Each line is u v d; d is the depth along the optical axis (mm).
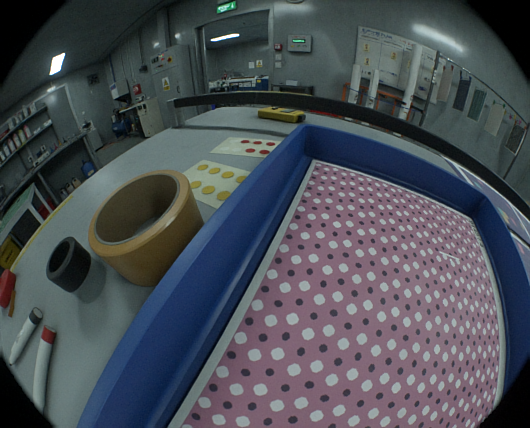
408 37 757
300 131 197
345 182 192
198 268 79
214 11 1246
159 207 160
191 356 77
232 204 99
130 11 780
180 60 1849
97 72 2262
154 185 140
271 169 138
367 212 156
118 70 2428
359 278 109
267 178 134
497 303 58
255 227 136
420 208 162
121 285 107
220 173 215
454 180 154
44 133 945
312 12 1024
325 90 1787
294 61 1641
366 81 1460
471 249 113
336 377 66
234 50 5702
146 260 89
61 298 83
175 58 1759
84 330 72
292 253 126
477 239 122
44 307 67
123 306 95
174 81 2101
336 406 53
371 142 194
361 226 144
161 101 2497
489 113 609
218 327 92
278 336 86
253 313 96
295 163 208
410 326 79
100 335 74
